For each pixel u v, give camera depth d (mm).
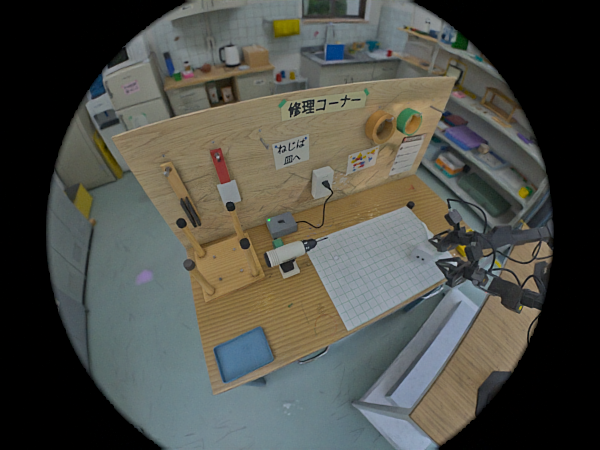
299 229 938
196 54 2221
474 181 2130
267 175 775
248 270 805
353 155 873
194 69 2316
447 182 2235
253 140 655
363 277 804
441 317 1382
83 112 1858
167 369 1320
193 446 1062
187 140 571
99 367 1275
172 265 1782
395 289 776
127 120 1968
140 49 1631
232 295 765
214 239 906
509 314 695
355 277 805
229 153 654
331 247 882
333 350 1414
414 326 1495
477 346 640
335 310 735
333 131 749
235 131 611
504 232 625
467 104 1737
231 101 2586
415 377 1095
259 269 807
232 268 810
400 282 791
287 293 770
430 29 1927
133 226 2028
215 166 640
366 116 755
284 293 770
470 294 1623
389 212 996
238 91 2376
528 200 1566
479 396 540
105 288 1640
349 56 2622
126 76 1682
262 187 806
